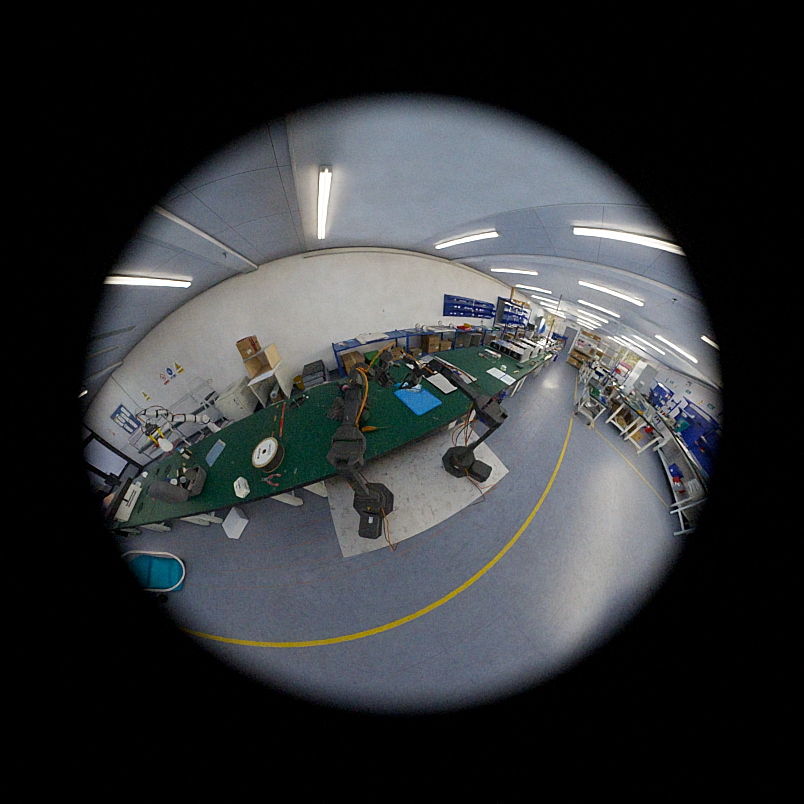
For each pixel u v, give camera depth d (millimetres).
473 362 1467
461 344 3713
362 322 2620
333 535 837
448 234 1102
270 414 912
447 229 966
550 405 1976
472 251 1547
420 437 782
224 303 910
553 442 1373
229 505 335
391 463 760
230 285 811
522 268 1564
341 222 726
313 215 477
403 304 2741
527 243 712
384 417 876
